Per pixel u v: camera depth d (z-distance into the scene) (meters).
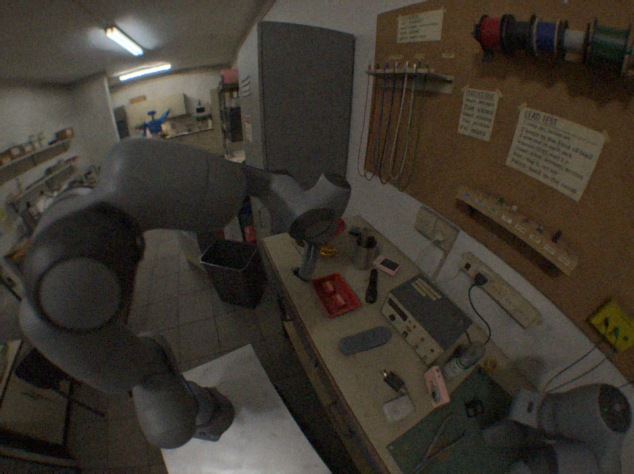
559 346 0.294
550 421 0.137
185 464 0.355
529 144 0.304
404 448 0.314
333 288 0.680
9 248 0.916
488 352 0.476
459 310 0.496
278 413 0.528
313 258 0.532
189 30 1.751
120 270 0.127
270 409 0.536
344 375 0.476
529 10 0.151
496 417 0.318
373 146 0.835
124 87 3.319
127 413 0.833
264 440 0.455
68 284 0.087
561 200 0.268
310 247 0.573
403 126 0.654
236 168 0.264
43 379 0.426
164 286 1.774
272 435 0.470
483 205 0.418
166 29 1.514
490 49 0.251
